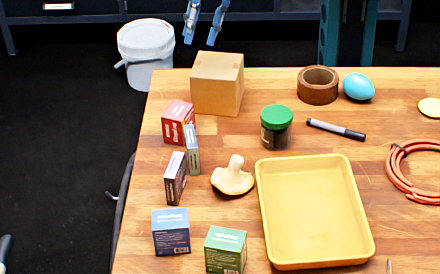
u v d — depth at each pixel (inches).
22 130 111.40
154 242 46.18
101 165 103.95
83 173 102.68
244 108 59.88
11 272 88.11
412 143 54.50
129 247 47.86
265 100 60.68
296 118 58.52
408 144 54.38
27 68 125.85
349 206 49.99
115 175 102.08
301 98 60.24
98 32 134.92
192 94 58.14
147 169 54.16
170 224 45.74
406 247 46.88
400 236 47.69
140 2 120.75
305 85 59.04
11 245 57.52
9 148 107.91
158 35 116.70
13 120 113.60
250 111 59.52
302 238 47.80
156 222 45.93
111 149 106.80
